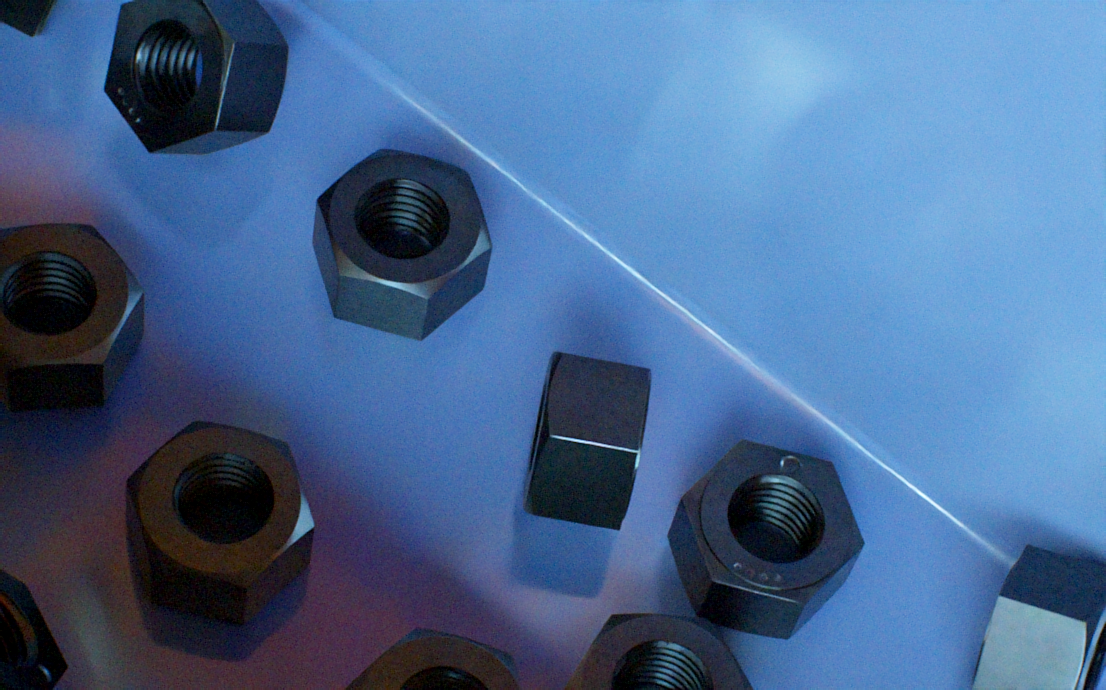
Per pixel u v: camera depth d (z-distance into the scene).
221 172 0.500
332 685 0.456
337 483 0.473
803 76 0.434
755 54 0.438
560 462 0.455
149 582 0.452
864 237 0.450
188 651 0.456
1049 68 0.396
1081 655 0.441
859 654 0.470
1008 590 0.447
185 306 0.486
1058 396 0.444
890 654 0.471
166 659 0.454
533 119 0.491
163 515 0.449
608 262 0.501
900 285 0.452
